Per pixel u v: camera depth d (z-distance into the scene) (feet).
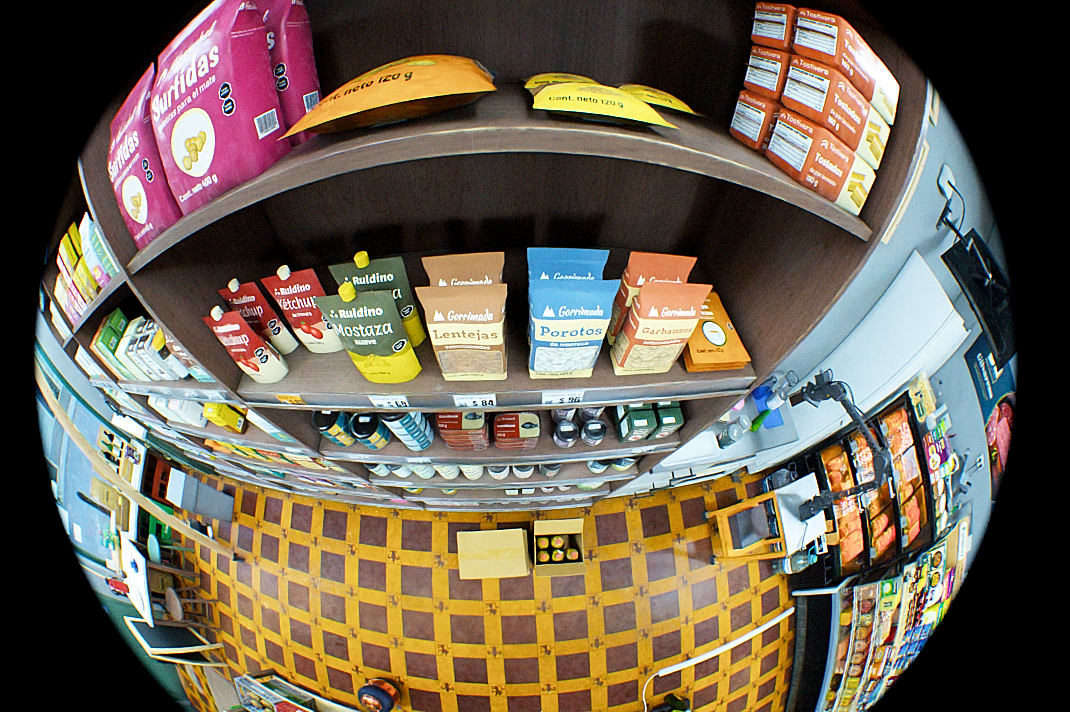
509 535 4.412
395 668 3.469
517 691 3.394
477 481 3.276
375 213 1.730
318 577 4.396
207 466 4.703
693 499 5.696
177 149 0.288
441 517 5.505
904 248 1.557
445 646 3.939
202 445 2.839
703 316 1.585
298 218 1.622
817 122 0.400
